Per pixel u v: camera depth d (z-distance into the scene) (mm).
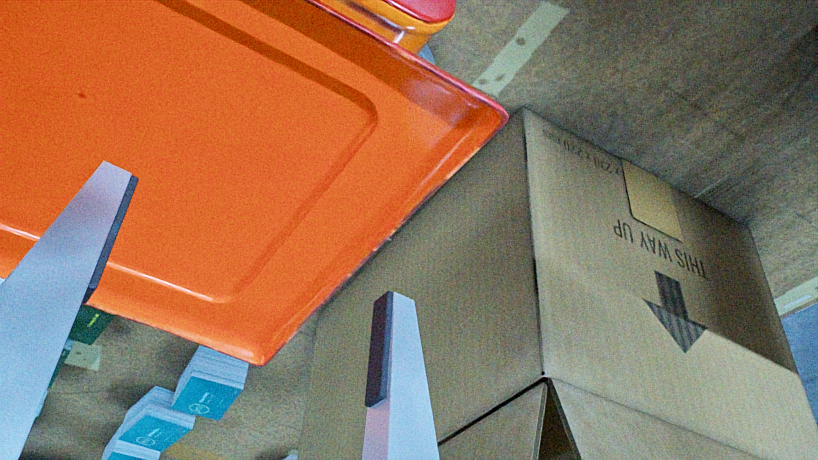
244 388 861
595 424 374
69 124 208
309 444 628
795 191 573
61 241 154
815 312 2172
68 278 150
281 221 235
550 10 463
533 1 459
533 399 381
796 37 471
